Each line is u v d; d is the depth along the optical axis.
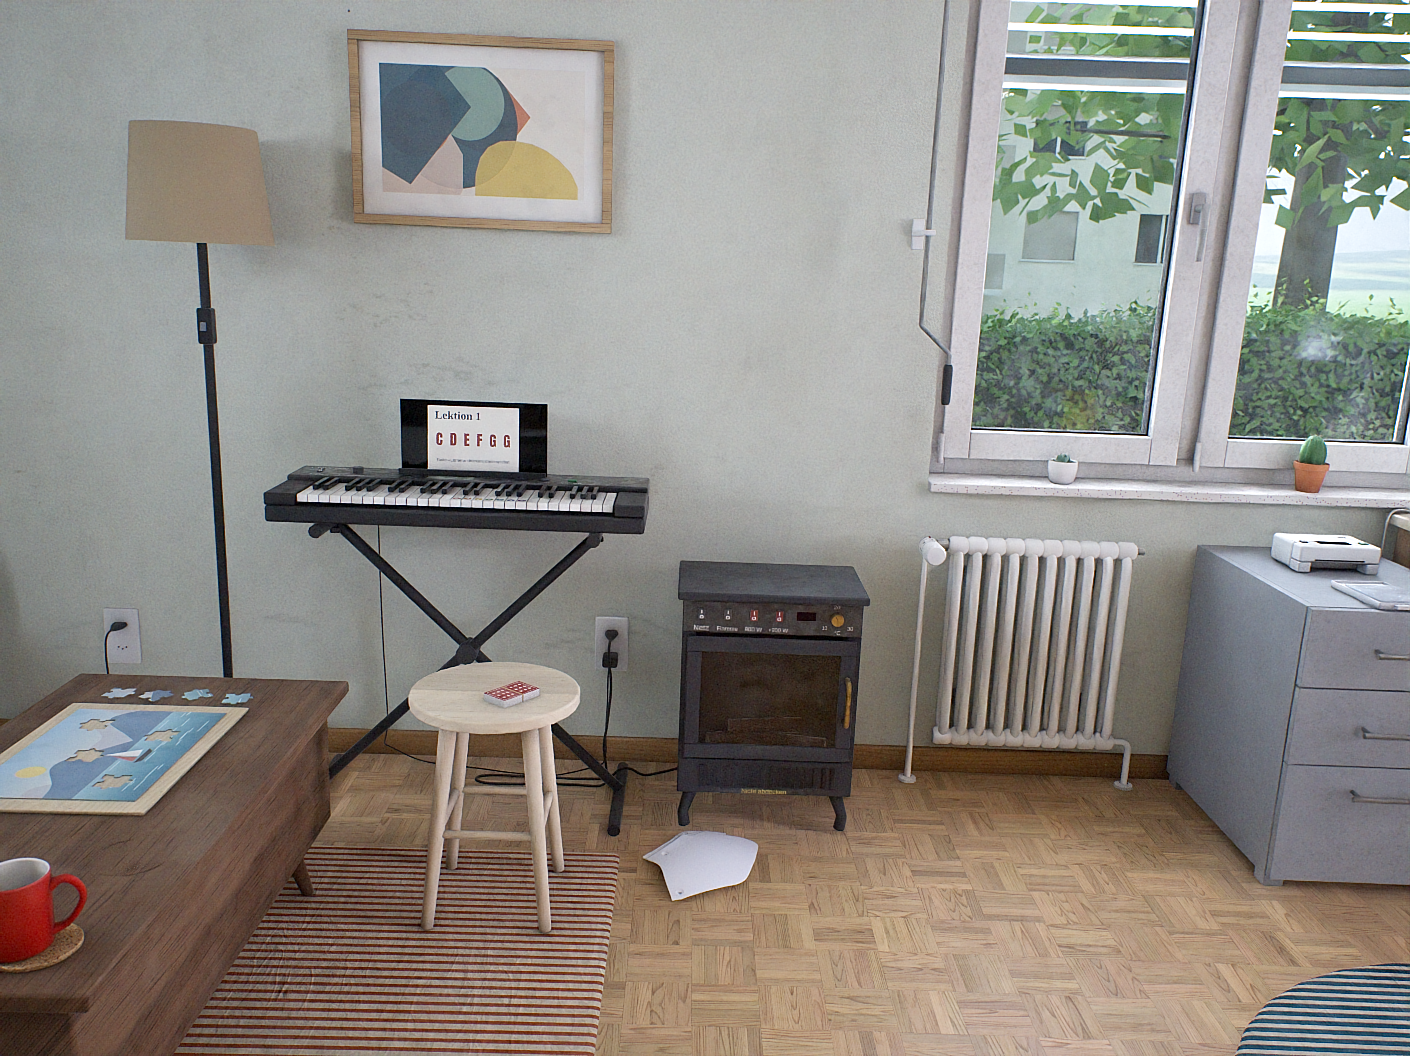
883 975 2.169
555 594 2.949
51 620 2.956
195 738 2.016
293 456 2.864
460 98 2.665
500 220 2.717
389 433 2.852
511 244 2.751
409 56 2.644
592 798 2.828
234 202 2.459
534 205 2.720
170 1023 1.648
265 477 2.875
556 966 2.147
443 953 2.175
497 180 2.706
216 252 2.751
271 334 2.796
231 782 1.875
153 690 2.245
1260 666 2.575
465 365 2.815
